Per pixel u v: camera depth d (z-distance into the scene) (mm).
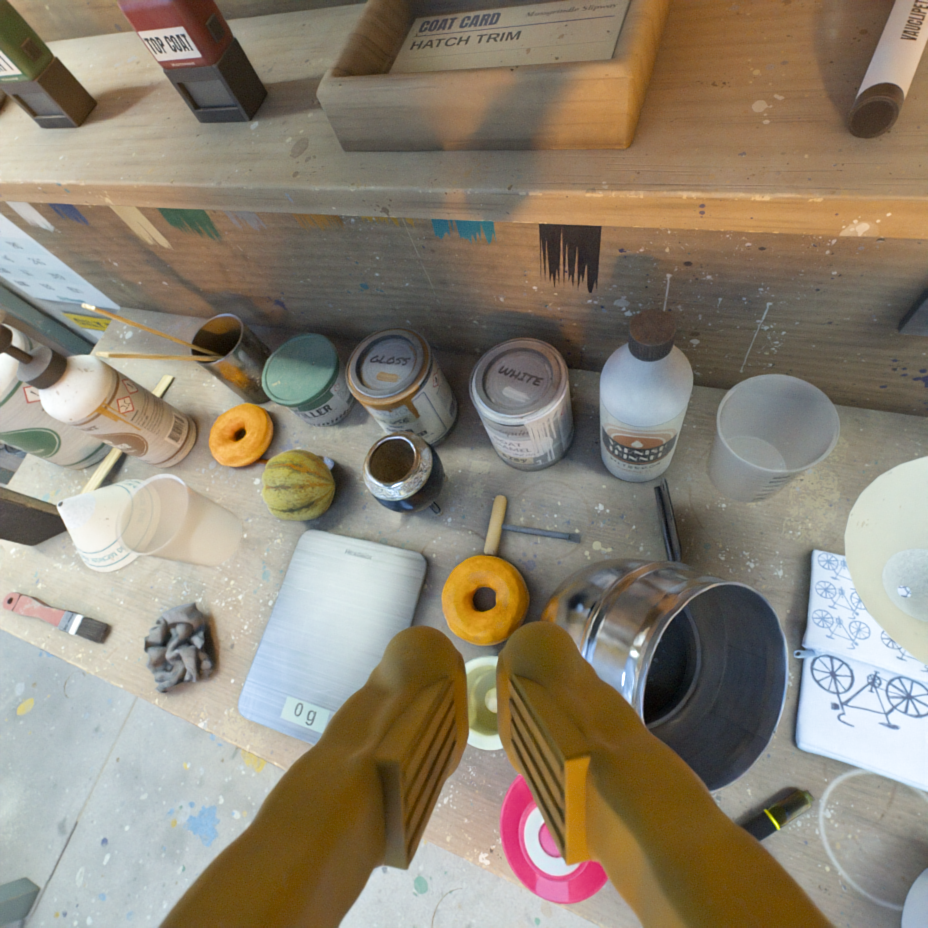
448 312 669
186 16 281
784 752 485
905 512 363
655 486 611
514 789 449
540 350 562
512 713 113
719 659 450
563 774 87
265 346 781
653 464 566
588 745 89
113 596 742
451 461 692
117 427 701
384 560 641
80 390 649
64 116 382
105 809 1550
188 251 731
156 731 1606
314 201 300
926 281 417
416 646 113
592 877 412
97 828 1534
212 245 698
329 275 676
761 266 454
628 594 381
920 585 389
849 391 567
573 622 406
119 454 826
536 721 99
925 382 519
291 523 716
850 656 487
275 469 643
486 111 246
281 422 790
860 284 439
